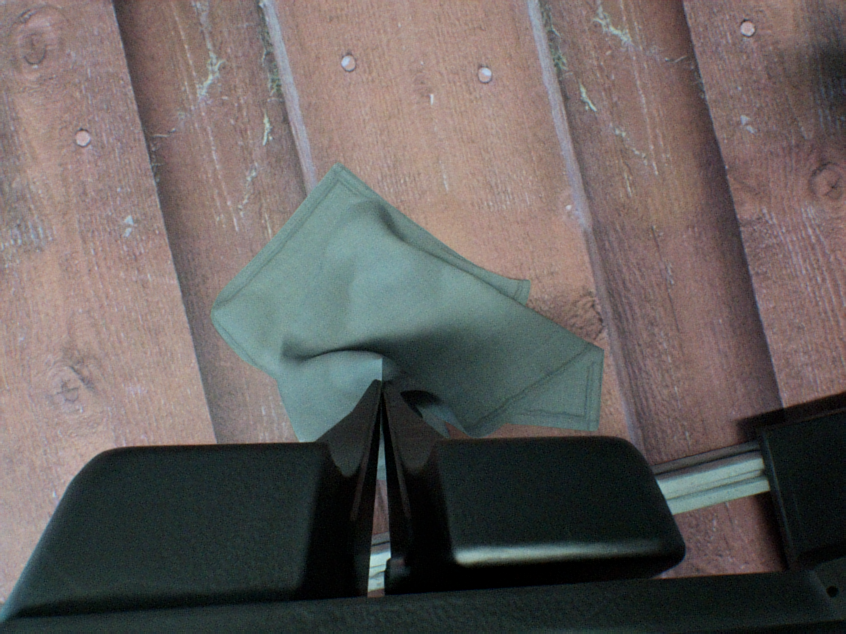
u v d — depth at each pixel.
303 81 0.238
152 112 0.236
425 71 0.239
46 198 0.235
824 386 0.242
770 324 0.242
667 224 0.241
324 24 0.238
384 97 0.239
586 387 0.238
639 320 0.240
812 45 0.243
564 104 0.241
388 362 0.149
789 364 0.242
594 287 0.240
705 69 0.242
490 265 0.239
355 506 0.062
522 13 0.241
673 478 0.220
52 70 0.236
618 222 0.241
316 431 0.201
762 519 0.241
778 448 0.215
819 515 0.215
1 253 0.234
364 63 0.239
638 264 0.241
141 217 0.236
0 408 0.234
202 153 0.237
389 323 0.228
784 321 0.242
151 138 0.236
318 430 0.200
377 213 0.217
